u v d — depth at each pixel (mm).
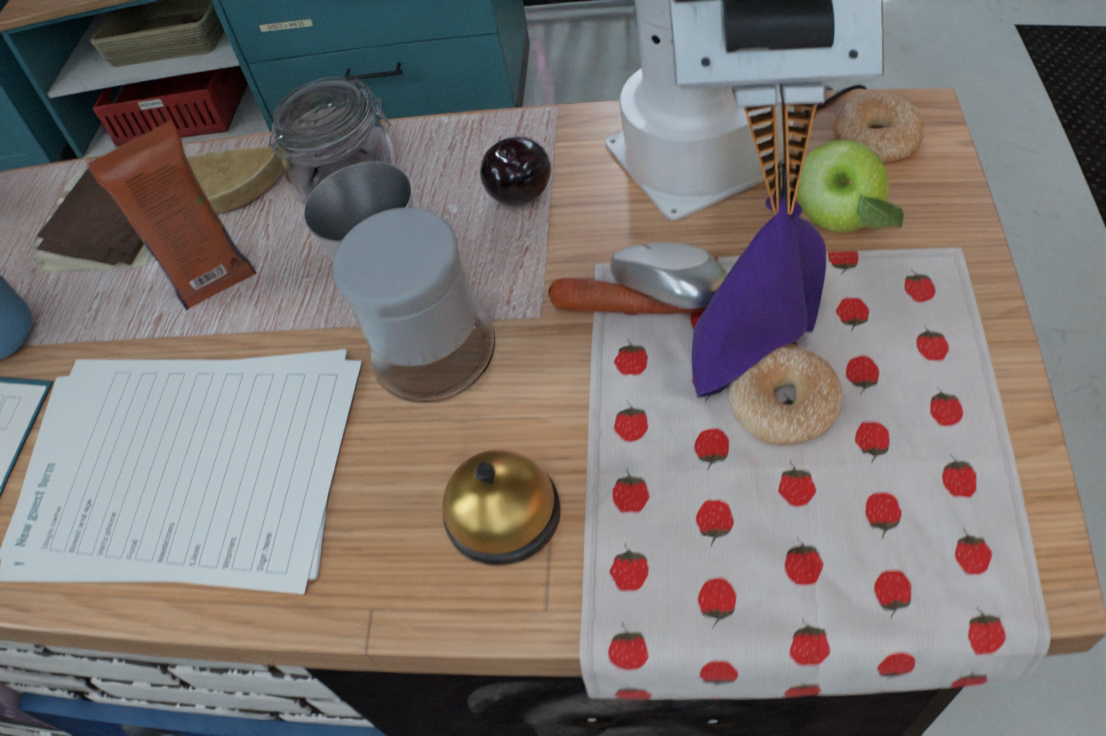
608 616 632
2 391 825
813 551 640
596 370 754
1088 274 1884
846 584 622
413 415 752
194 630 663
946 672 604
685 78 579
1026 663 592
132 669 880
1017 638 580
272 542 694
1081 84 2234
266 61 2185
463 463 675
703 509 671
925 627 594
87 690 994
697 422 713
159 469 747
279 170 936
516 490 647
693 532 661
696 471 689
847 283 772
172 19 2360
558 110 948
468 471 661
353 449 740
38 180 1018
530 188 838
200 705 996
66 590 695
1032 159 2100
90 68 2300
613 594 642
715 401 722
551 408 739
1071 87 2231
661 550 657
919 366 715
